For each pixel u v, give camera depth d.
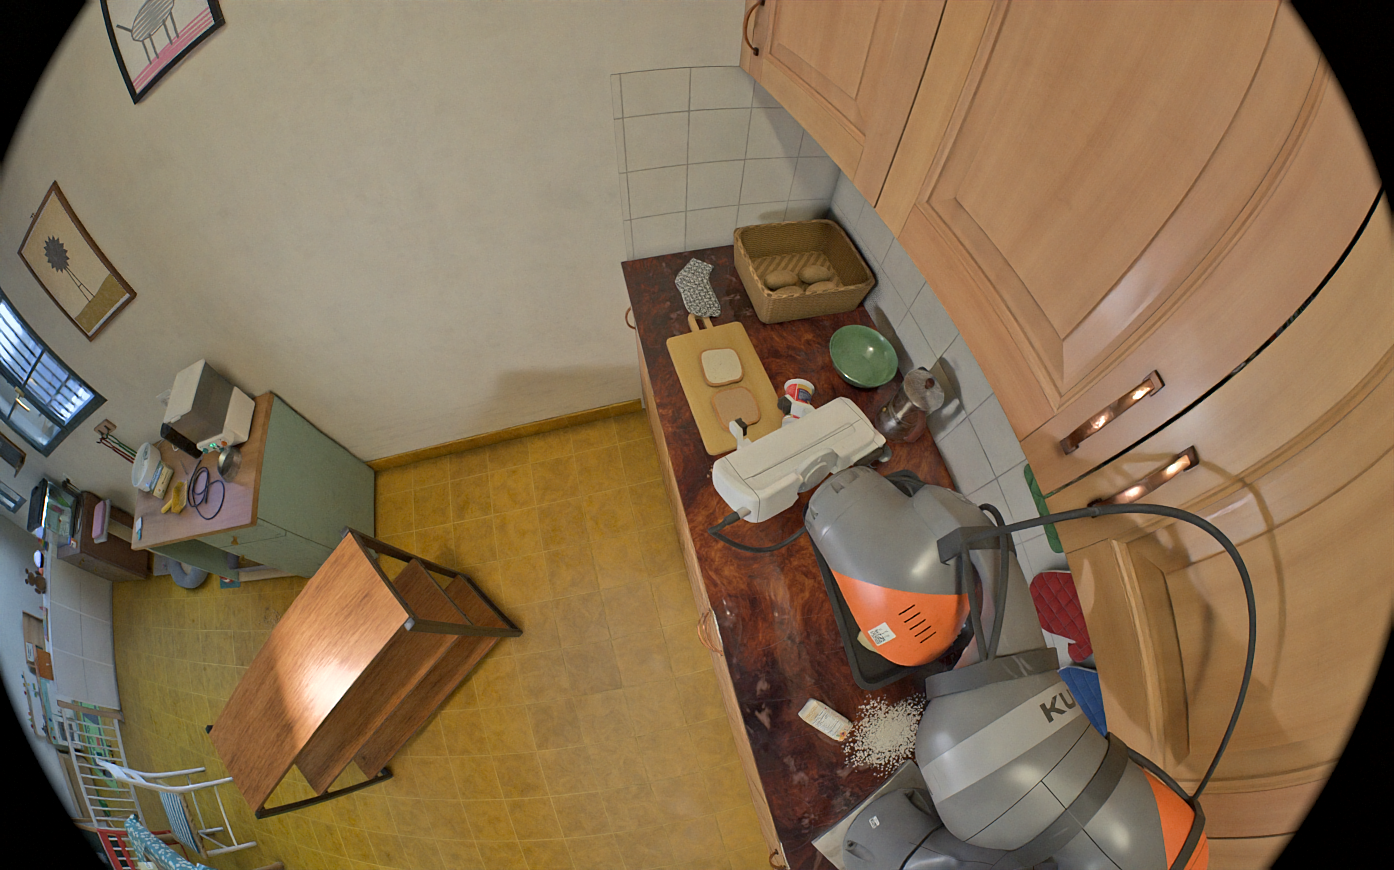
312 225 0.772
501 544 1.742
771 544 0.894
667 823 1.257
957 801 0.195
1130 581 0.250
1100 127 0.192
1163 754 0.162
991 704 0.220
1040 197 0.282
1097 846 0.104
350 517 1.532
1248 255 0.106
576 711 1.457
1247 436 0.132
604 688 1.505
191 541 1.195
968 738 0.216
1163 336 0.199
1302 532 0.075
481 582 1.664
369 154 0.699
